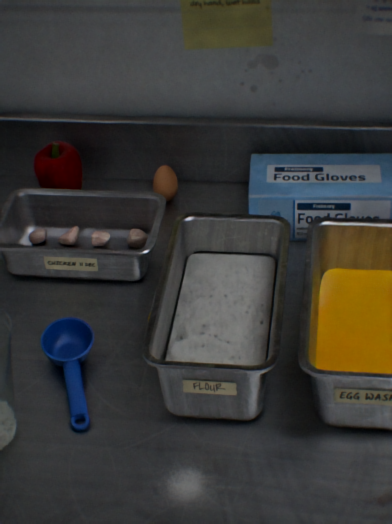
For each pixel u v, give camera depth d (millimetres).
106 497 1266
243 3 1685
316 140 1756
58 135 1820
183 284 1508
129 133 1799
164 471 1294
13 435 1352
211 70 1753
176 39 1734
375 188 1632
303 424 1347
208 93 1774
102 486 1280
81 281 1613
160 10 1713
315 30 1694
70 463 1313
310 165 1696
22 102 1833
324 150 1763
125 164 1830
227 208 1755
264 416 1362
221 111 1787
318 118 1769
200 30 1717
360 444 1314
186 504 1251
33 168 1860
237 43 1720
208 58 1743
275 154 1729
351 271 1540
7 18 1758
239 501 1251
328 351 1402
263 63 1734
